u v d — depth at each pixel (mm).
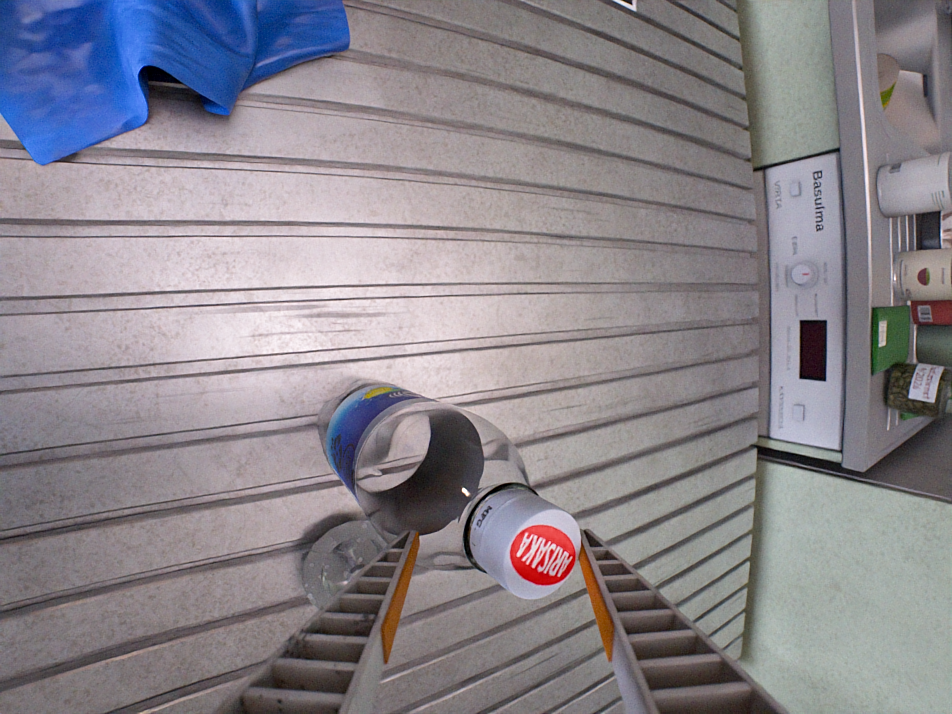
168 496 265
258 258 291
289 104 304
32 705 227
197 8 245
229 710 80
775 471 695
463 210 368
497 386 391
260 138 287
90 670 242
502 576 137
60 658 234
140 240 253
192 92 268
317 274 312
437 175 365
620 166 457
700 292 532
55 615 233
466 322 373
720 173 551
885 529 554
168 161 268
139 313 255
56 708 233
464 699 384
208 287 275
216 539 280
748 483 612
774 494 697
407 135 341
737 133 572
